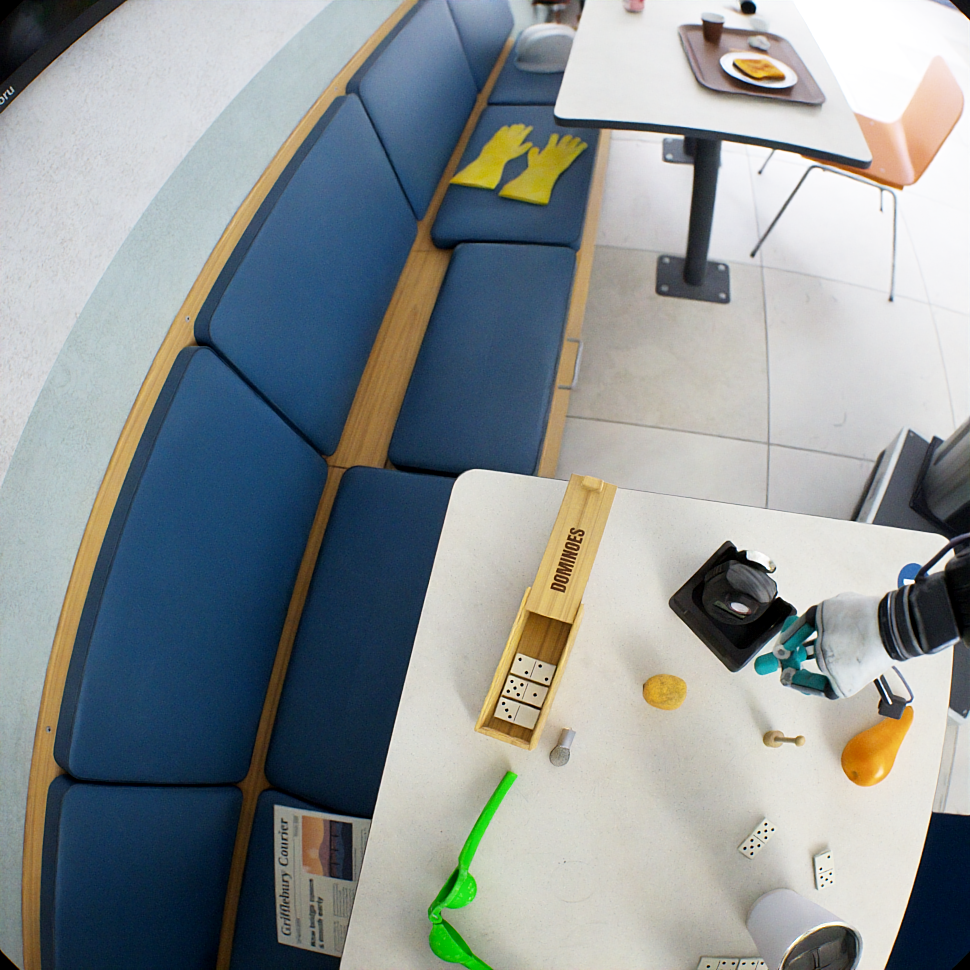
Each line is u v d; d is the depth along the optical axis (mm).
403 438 1150
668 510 705
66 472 592
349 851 853
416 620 1005
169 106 603
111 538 651
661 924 513
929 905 549
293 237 900
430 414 1156
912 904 589
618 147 2035
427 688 675
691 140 1878
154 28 512
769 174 1866
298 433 1037
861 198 1760
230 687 868
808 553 649
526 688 642
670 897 526
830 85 1008
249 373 863
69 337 562
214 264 783
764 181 1854
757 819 543
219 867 812
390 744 656
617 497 724
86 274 565
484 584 713
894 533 632
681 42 1142
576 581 649
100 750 597
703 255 1574
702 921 504
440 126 1343
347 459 1212
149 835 664
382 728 940
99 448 644
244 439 867
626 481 1511
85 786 568
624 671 643
